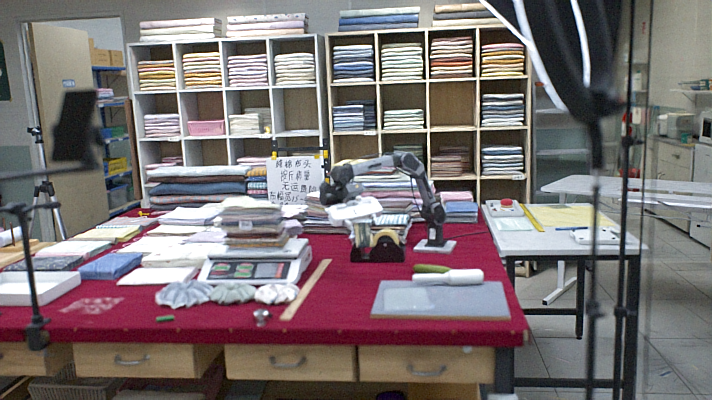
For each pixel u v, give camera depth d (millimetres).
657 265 4530
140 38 4386
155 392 2219
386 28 4190
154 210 3502
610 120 8536
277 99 4472
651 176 5988
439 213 2403
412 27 4175
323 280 2124
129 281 2162
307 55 4294
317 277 2144
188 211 2994
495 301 1819
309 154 4548
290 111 4670
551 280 4296
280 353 1829
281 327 1725
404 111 4296
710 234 4766
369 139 4642
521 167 4278
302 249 2213
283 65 4355
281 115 4585
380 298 1884
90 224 5746
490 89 4471
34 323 1803
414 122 4297
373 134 4291
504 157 4269
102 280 2228
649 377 2878
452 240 2581
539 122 4490
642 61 7232
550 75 1065
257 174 3269
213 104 4727
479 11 4098
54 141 1167
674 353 3111
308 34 4210
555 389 2807
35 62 4977
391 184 2888
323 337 1707
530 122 4154
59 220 3219
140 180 4691
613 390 2007
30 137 4962
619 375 1989
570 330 3443
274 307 1883
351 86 4581
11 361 1940
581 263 3235
